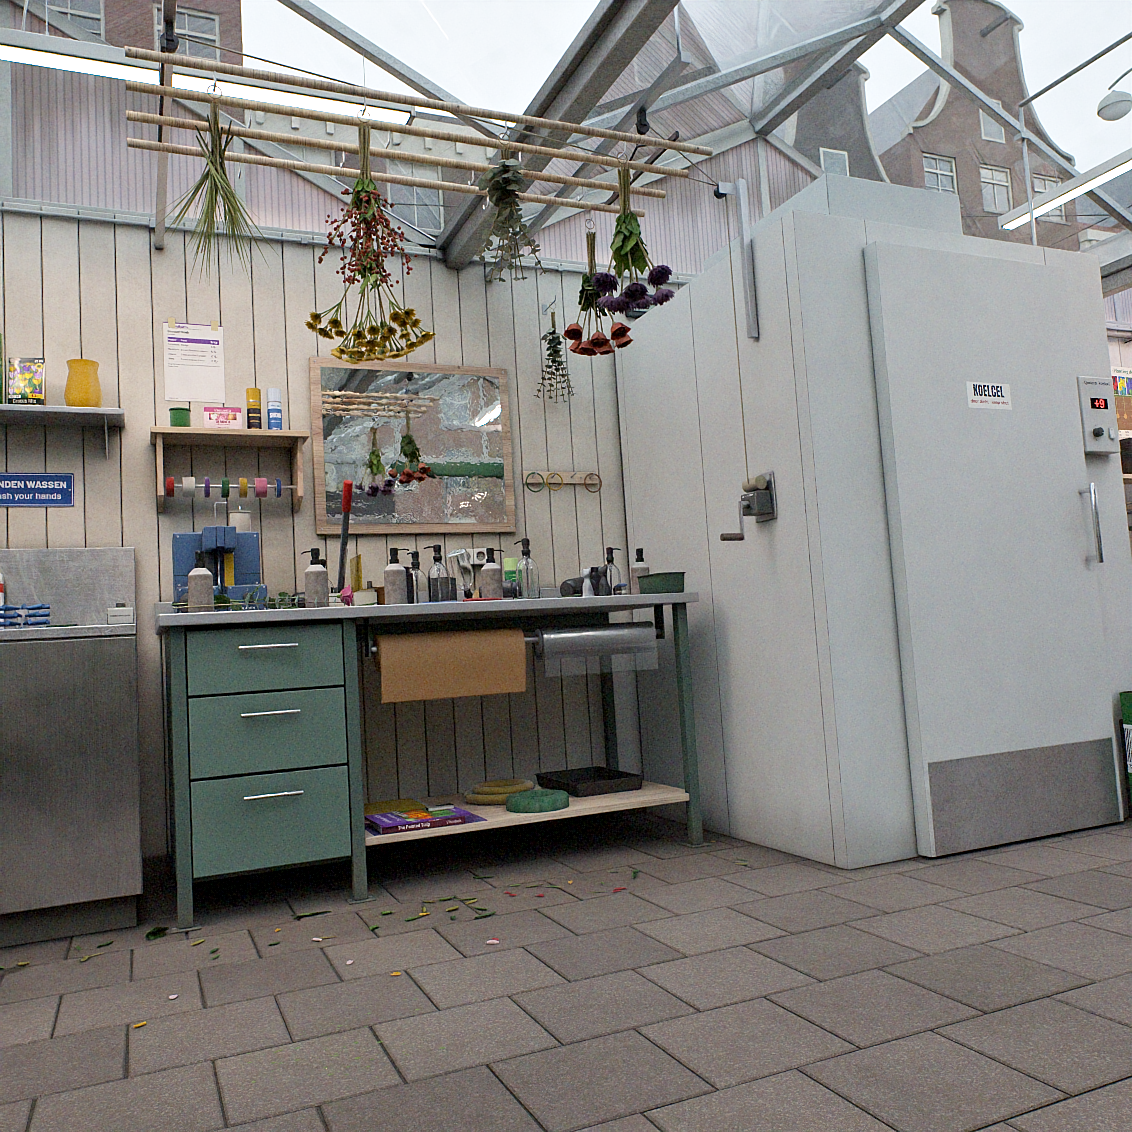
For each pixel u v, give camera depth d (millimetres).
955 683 3127
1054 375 3453
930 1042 1719
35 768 2705
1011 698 3217
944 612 3138
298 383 3761
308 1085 1702
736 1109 1522
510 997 2076
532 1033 1868
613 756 4038
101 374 3485
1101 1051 1643
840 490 3097
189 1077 1767
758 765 3381
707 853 3319
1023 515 3323
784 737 3241
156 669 3459
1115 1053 1633
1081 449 3470
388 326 2575
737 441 3452
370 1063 1778
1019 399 3371
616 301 2556
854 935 2340
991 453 3292
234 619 2849
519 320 4165
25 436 3368
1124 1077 1553
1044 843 3159
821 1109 1505
